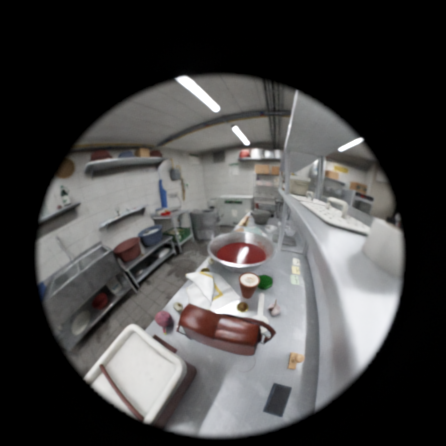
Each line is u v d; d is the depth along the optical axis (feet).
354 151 3.259
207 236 9.234
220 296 1.806
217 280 2.098
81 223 3.258
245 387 0.714
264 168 8.038
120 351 0.611
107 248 3.833
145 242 6.246
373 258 0.210
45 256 1.781
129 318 3.936
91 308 3.365
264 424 0.355
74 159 1.849
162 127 3.619
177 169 7.714
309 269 2.087
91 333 2.829
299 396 0.502
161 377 0.510
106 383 0.341
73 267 2.953
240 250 2.541
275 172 7.871
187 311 0.939
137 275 5.637
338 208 1.054
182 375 0.520
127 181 4.974
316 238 0.380
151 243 6.369
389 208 3.643
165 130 4.021
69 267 2.768
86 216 3.423
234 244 2.774
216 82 1.296
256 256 2.318
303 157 1.615
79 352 1.910
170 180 8.051
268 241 2.397
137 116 2.115
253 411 0.485
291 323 1.269
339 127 0.368
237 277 2.137
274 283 1.923
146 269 6.247
